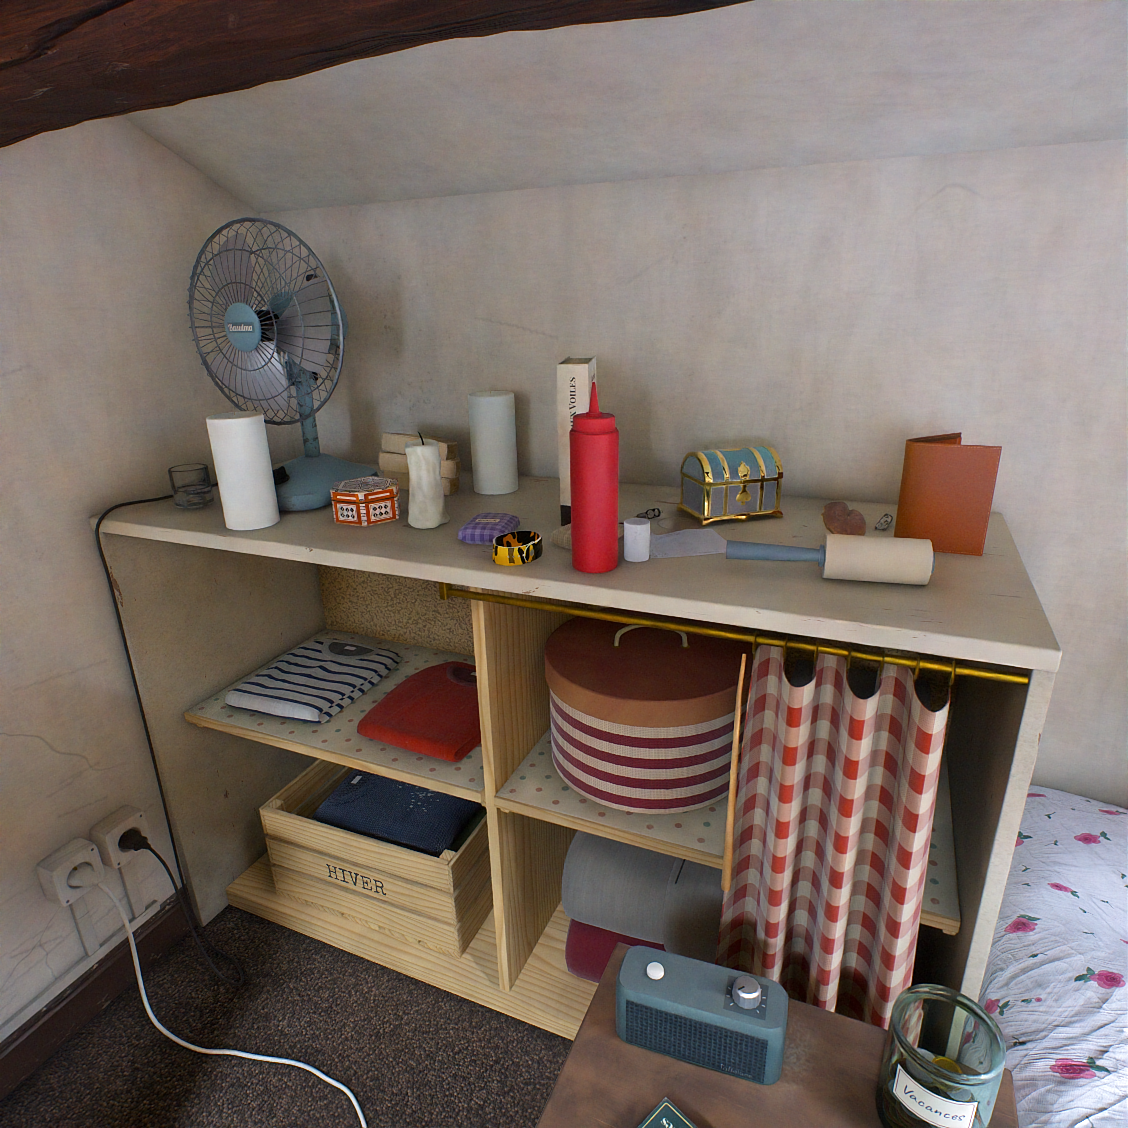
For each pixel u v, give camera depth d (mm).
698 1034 610
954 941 844
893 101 828
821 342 1028
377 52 616
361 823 1308
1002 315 933
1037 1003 752
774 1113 590
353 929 1309
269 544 960
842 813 716
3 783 1037
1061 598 1012
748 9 733
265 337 1060
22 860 1074
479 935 1290
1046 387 939
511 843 1119
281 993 1235
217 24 549
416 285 1251
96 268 1073
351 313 1321
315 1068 1107
